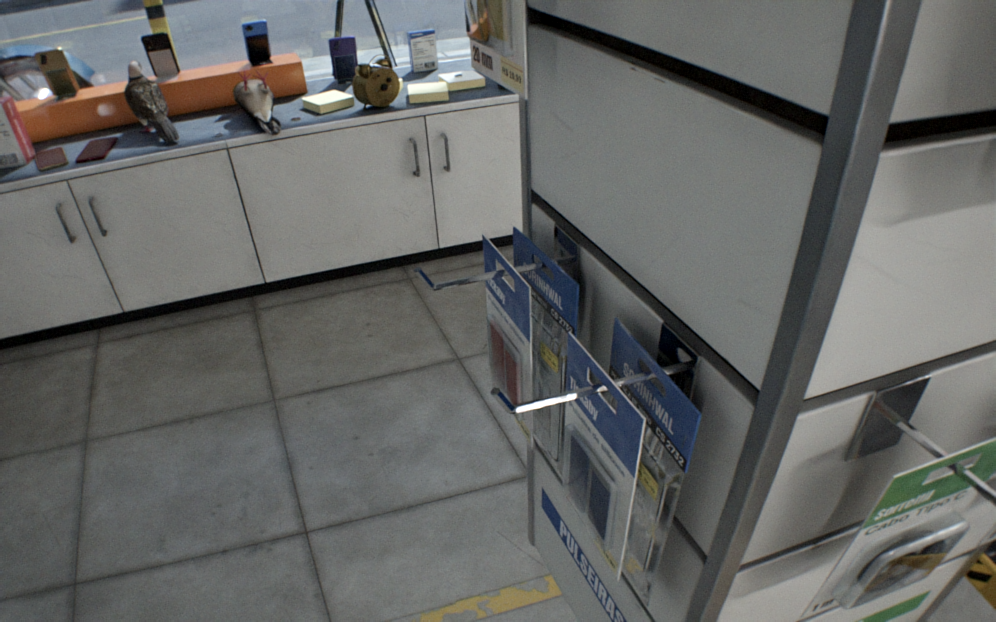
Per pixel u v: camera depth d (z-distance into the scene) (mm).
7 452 1584
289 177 1871
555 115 403
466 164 2008
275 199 1897
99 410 1704
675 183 307
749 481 311
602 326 426
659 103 300
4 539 1359
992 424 364
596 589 578
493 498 1414
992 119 229
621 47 329
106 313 1943
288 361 1837
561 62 375
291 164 1850
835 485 343
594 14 327
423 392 1704
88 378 1818
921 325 279
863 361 280
